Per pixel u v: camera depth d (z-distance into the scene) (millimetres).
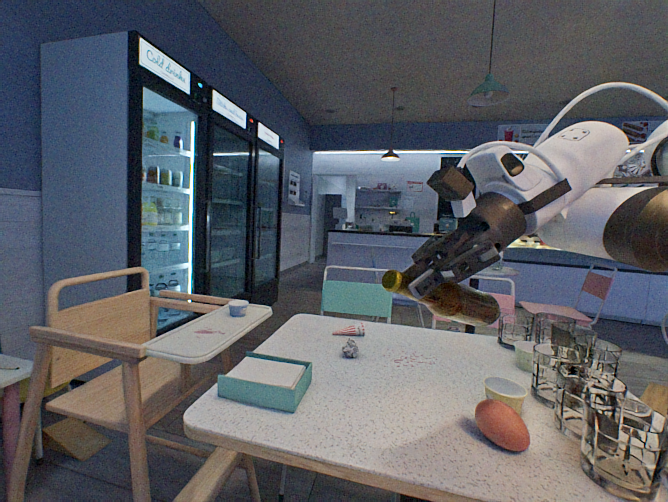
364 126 6620
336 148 6801
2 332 1629
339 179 10497
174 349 648
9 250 1640
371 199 6943
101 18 2061
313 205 7354
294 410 500
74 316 810
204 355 627
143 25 2393
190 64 2950
